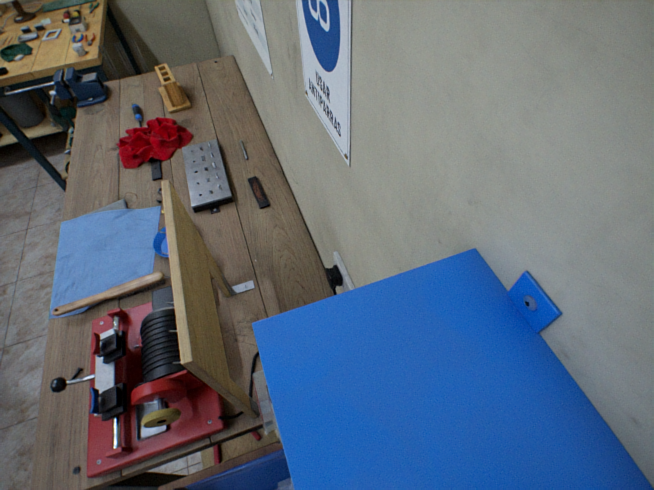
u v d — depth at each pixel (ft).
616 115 0.388
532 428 0.538
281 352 0.629
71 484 2.133
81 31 6.371
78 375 2.537
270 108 3.200
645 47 0.339
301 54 1.579
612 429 0.529
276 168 3.773
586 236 0.474
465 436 0.536
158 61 9.392
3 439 4.966
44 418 2.369
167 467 4.692
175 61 9.537
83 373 2.545
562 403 0.557
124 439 2.157
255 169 3.779
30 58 5.845
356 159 1.320
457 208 0.765
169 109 4.476
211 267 2.488
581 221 0.475
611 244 0.442
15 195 8.038
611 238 0.440
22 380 5.471
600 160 0.422
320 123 1.660
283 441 0.544
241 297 2.866
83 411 2.387
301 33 1.474
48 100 7.196
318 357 0.621
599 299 0.484
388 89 0.898
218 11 5.629
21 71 5.577
